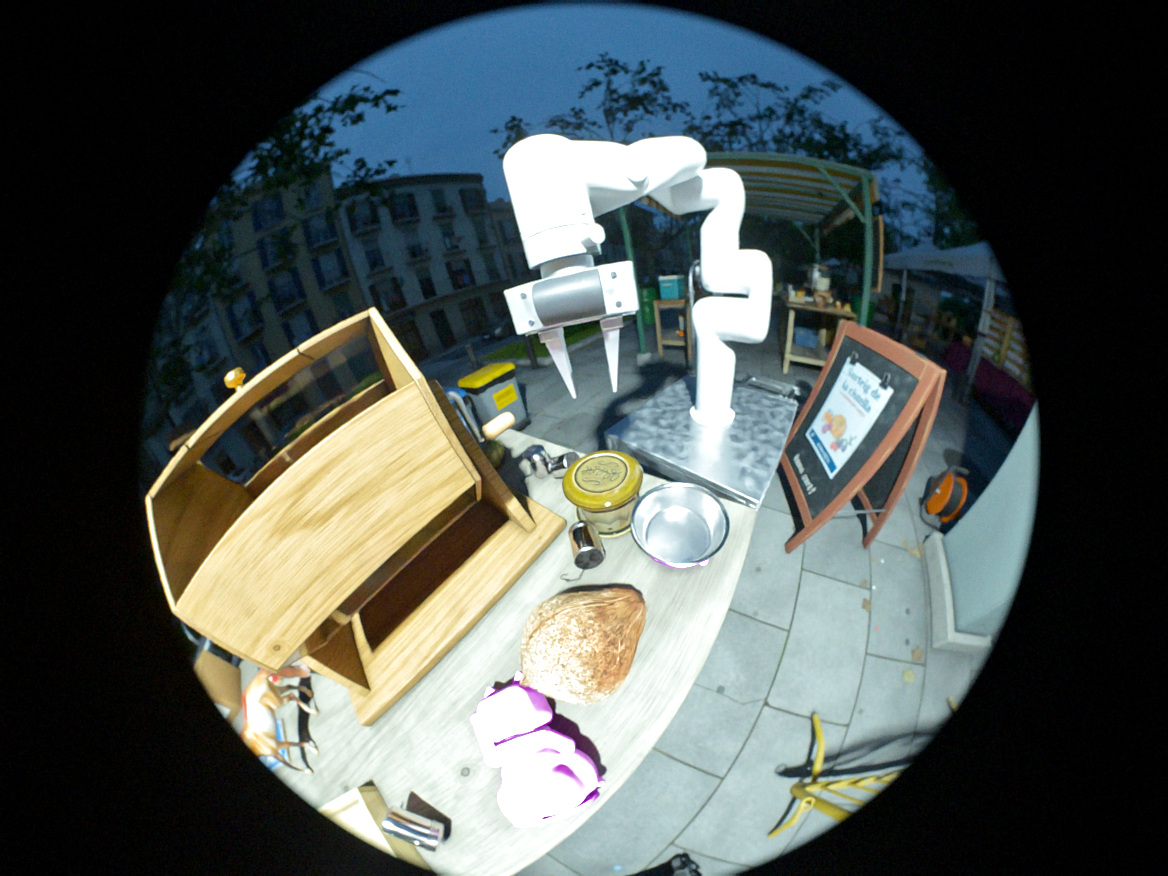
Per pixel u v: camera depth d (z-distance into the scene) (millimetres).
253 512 65
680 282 2493
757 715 398
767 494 1121
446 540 362
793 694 401
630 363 3187
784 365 2130
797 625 592
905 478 422
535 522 364
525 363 4204
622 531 337
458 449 197
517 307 211
